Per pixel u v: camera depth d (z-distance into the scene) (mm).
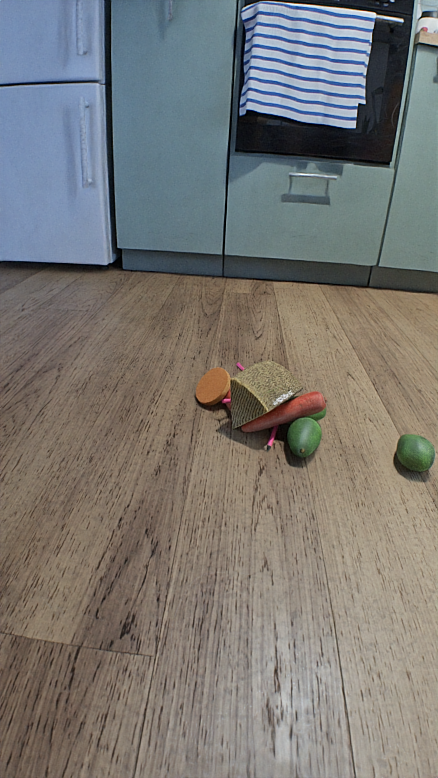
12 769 287
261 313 1319
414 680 378
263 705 358
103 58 1307
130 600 449
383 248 1539
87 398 816
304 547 527
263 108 1265
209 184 1473
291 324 1245
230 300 1420
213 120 1372
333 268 1652
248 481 632
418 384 945
